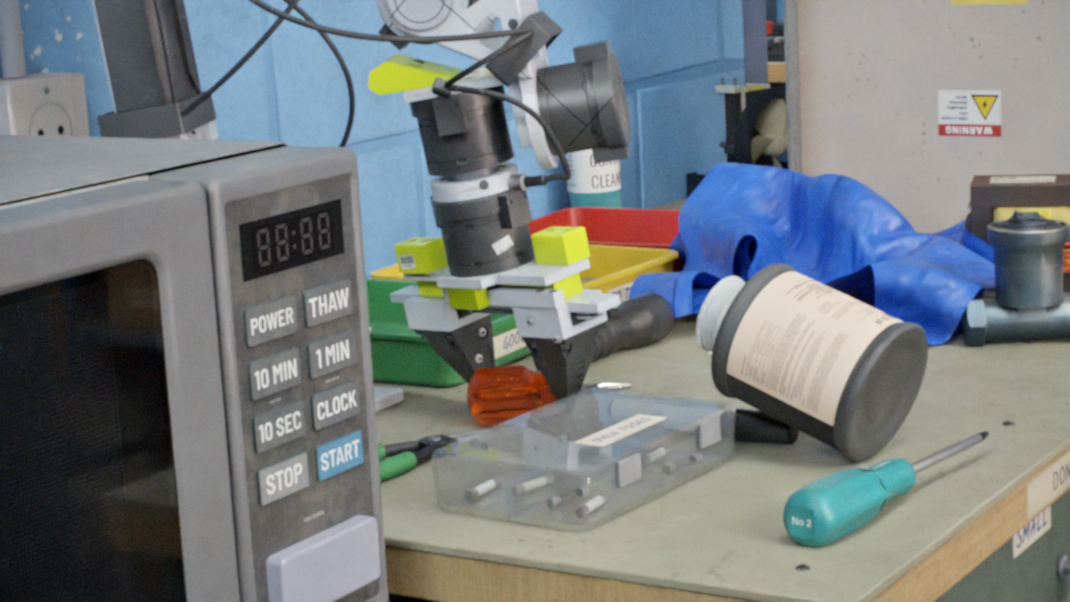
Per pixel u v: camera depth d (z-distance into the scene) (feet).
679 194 7.673
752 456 4.279
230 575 3.337
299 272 3.449
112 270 3.092
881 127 6.499
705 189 5.909
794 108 6.594
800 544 3.712
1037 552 4.484
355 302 3.582
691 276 5.384
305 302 3.458
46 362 3.393
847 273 5.505
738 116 7.500
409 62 4.484
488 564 3.776
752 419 4.358
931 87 6.388
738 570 3.593
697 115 7.756
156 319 3.177
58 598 3.484
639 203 7.438
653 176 7.501
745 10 8.094
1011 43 6.231
